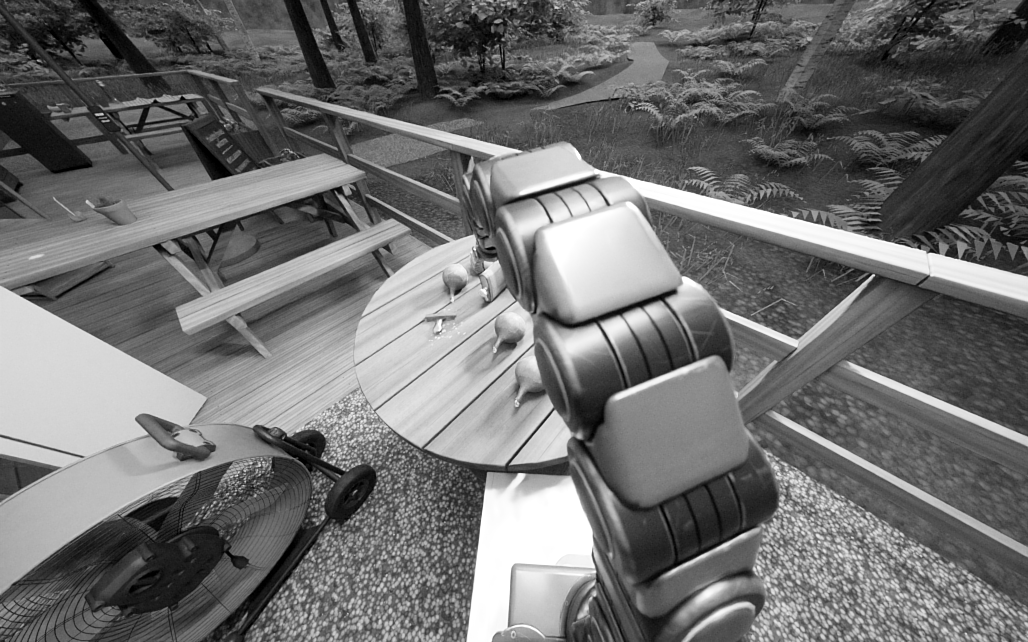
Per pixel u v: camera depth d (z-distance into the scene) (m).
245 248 2.575
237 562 0.882
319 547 1.109
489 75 8.414
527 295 0.113
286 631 0.957
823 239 0.717
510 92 7.372
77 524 0.565
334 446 1.382
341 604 0.999
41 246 1.335
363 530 1.146
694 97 6.233
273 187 1.784
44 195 3.763
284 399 1.565
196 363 1.754
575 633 0.252
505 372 0.590
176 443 0.665
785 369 0.950
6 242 1.371
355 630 0.954
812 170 3.384
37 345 1.015
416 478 1.274
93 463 0.663
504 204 0.123
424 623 0.962
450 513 1.179
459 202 1.686
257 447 0.863
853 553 1.060
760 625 0.940
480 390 0.560
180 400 1.436
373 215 2.909
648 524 0.089
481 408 0.533
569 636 0.295
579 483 0.108
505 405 0.536
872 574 1.019
